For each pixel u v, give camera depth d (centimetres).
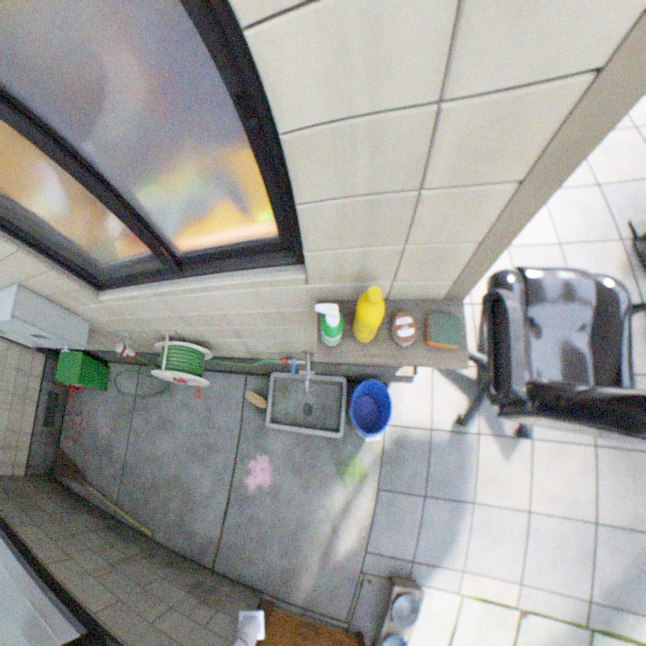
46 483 267.8
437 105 10.5
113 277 101.1
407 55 9.7
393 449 84.3
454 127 10.3
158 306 104.3
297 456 128.6
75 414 289.1
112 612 103.6
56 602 106.0
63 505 222.5
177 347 131.9
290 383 138.7
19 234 86.1
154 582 132.6
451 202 16.6
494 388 31.0
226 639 86.5
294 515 120.8
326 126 23.2
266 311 79.2
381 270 38.4
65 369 250.6
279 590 113.1
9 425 258.4
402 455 79.4
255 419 154.5
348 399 111.1
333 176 28.9
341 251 41.3
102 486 239.3
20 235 86.6
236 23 19.9
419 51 8.5
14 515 178.6
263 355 121.1
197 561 158.4
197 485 174.4
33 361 275.7
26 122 44.3
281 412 139.6
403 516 70.9
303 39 16.0
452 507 49.9
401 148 17.7
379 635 59.6
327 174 29.2
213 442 173.4
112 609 105.7
